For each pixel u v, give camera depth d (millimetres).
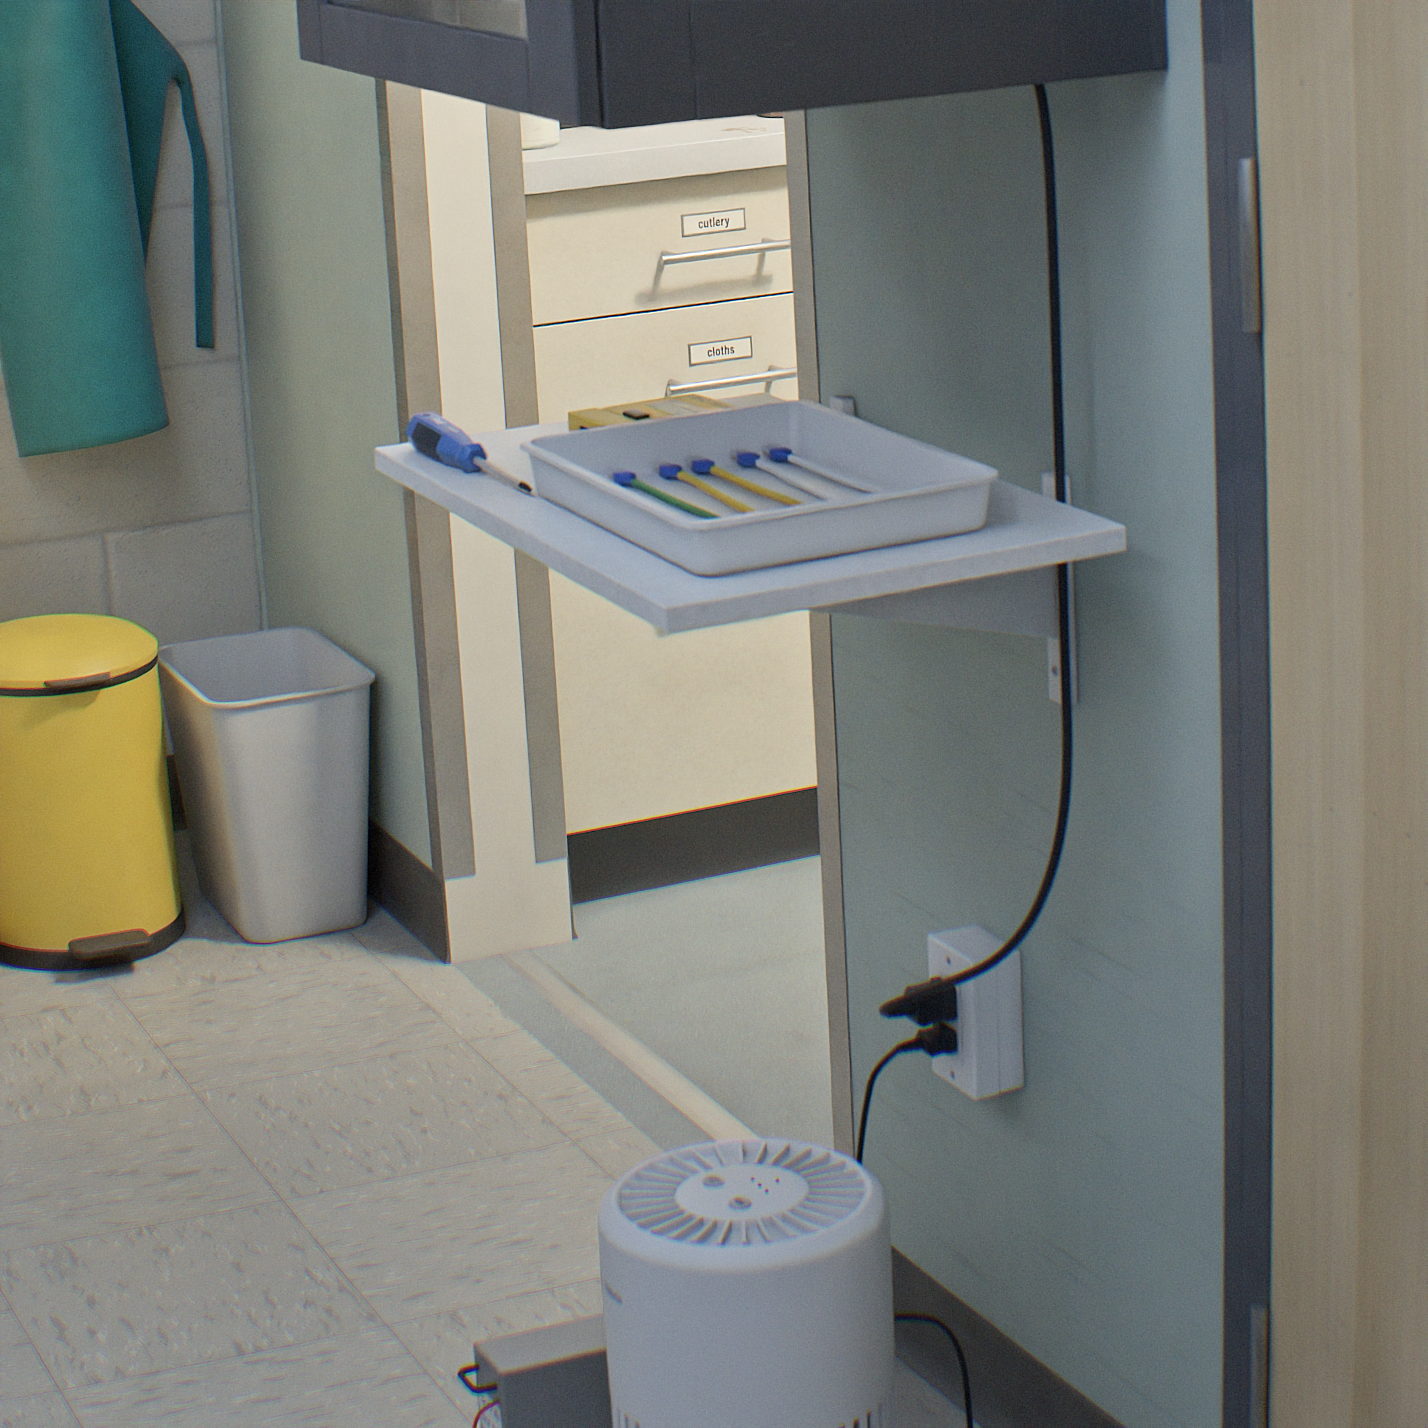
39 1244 3053
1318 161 2042
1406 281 1968
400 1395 2734
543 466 2382
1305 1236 2145
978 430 2504
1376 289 1997
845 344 2697
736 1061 3456
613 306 3859
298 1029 3598
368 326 3817
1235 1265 2231
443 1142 3279
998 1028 2510
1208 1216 2284
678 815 4012
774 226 3934
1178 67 2202
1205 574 2226
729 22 2080
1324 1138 2117
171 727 4015
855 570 2155
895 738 2679
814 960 3738
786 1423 2247
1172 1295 2338
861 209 2648
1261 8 2084
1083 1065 2436
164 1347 2834
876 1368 2293
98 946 3755
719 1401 2246
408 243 3697
